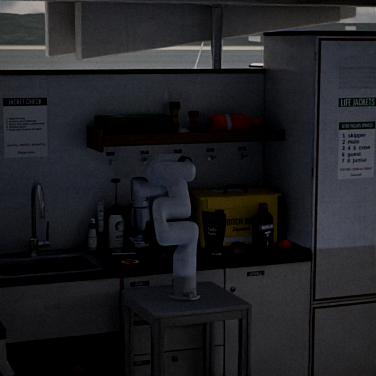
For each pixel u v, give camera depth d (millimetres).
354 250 4445
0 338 3183
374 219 4461
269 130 4523
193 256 3847
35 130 4372
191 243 3830
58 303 3972
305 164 4380
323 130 4301
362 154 4389
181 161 4083
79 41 4599
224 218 4236
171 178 3910
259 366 4351
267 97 4724
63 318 3989
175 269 3858
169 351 4191
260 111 4759
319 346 4449
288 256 4312
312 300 4402
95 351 4498
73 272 3978
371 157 4408
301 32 4346
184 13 4742
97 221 4537
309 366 4446
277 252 4378
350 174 4381
